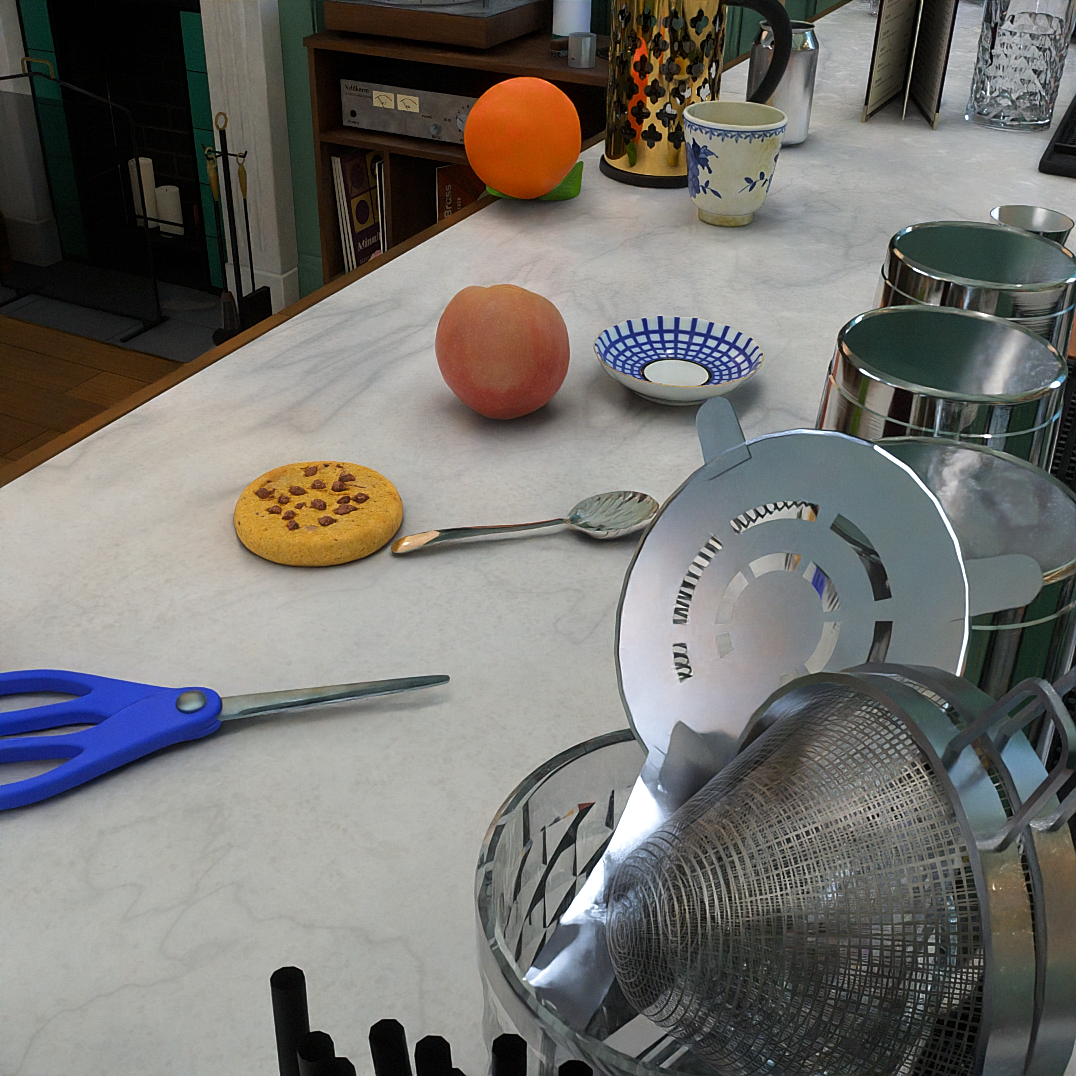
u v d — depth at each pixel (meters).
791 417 0.747
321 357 0.804
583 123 3.217
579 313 0.873
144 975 0.404
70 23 3.595
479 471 0.685
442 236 1.000
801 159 1.208
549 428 0.728
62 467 0.679
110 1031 0.386
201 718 0.493
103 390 3.082
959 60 1.623
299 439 0.711
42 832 0.455
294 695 0.509
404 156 3.081
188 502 0.651
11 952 0.410
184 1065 0.377
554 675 0.539
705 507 0.297
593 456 0.701
